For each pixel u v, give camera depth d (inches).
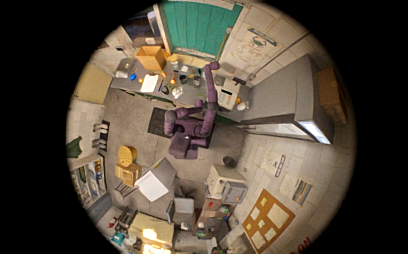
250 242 37.72
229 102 46.99
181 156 19.42
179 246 69.67
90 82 37.99
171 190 88.75
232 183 63.70
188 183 90.86
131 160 68.51
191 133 48.09
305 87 17.64
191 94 49.35
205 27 24.45
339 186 12.96
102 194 62.79
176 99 48.35
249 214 52.15
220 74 50.65
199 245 78.85
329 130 18.19
